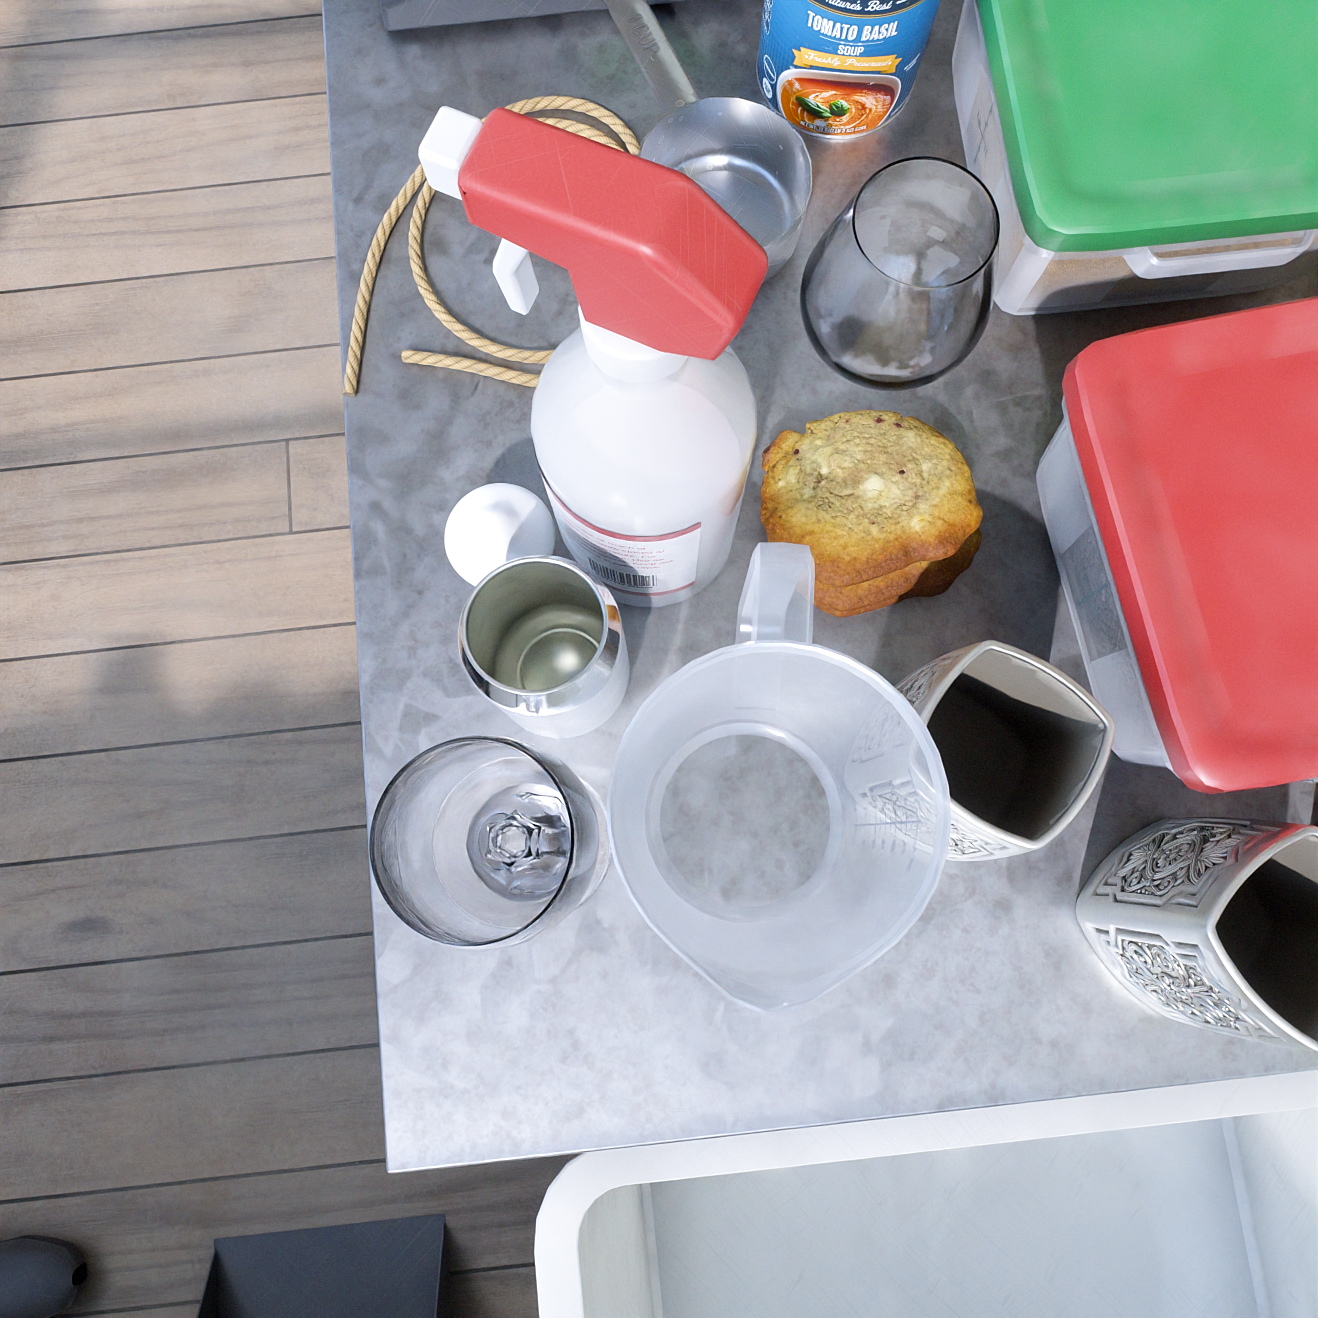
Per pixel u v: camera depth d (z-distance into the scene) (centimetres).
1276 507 41.4
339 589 144.8
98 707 142.1
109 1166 131.3
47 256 154.7
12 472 148.5
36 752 141.1
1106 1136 79.1
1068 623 51.2
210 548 146.1
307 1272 128.5
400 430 53.4
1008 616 51.3
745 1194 78.6
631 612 51.5
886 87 53.1
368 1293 128.0
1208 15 45.6
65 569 145.8
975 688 48.6
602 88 57.0
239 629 143.9
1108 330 54.0
